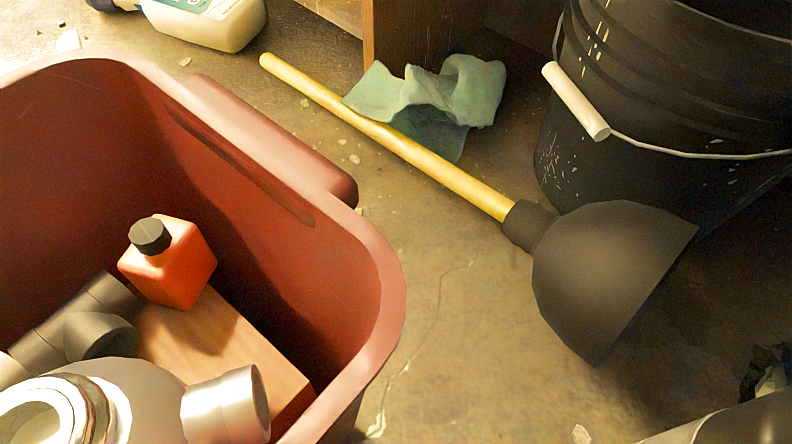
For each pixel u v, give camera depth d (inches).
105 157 10.68
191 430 7.70
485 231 19.31
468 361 16.09
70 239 11.05
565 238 14.23
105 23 27.48
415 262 18.36
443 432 14.74
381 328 5.96
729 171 13.91
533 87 24.85
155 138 10.51
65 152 9.97
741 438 6.71
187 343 10.20
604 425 14.96
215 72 25.02
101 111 9.98
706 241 19.25
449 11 24.21
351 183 7.60
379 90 21.34
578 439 14.45
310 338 12.06
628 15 12.50
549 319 14.80
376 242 6.73
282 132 8.16
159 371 8.20
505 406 15.24
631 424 15.00
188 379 9.75
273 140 8.00
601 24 13.57
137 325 10.41
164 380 8.08
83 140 10.14
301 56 26.01
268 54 24.60
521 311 17.23
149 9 25.49
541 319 17.06
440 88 20.84
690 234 12.96
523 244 16.24
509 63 26.03
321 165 7.69
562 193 18.92
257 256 10.86
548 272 14.38
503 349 16.37
